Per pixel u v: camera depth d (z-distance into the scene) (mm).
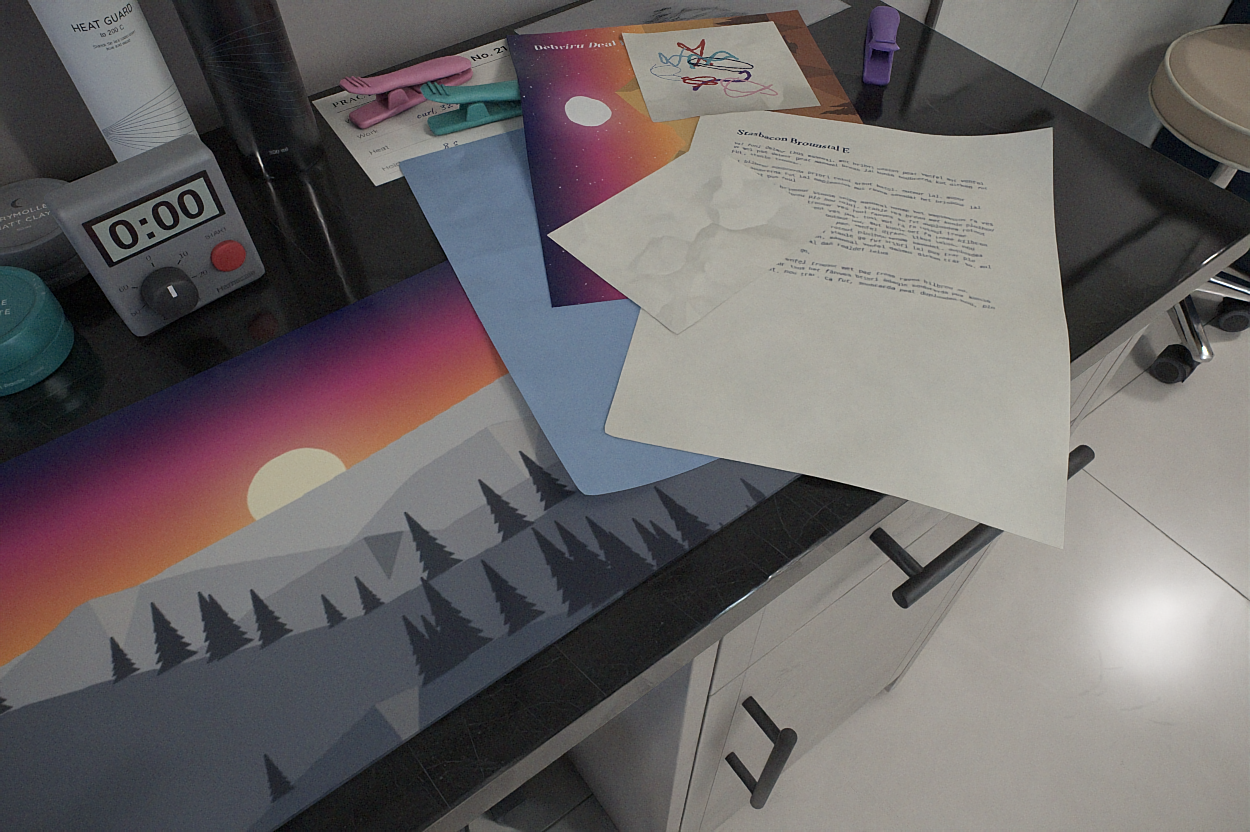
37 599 345
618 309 445
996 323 440
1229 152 1172
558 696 326
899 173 519
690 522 368
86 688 323
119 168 389
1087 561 1256
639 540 363
